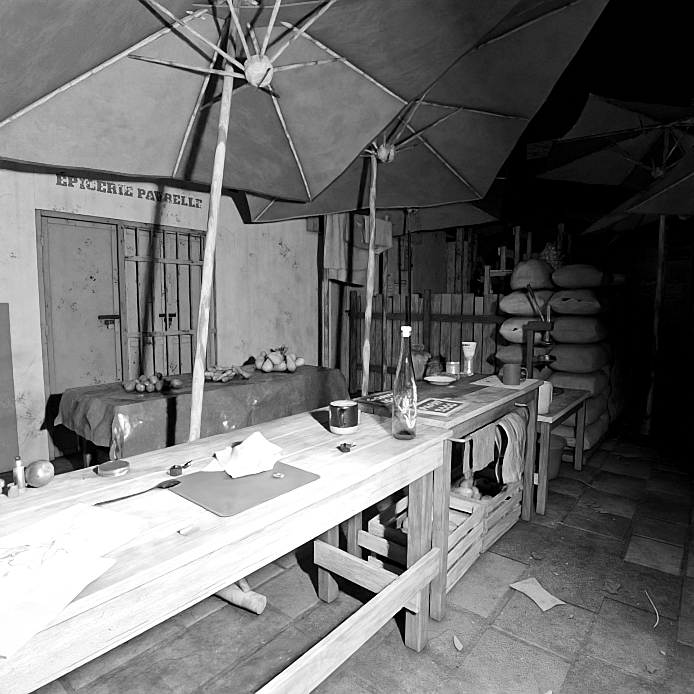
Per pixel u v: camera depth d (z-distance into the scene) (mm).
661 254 3932
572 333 3265
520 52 2425
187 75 2113
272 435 1403
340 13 2001
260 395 2867
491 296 4645
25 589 615
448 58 2203
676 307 8560
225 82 1882
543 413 2456
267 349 4780
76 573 660
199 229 4068
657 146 4177
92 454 2716
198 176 2626
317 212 3762
